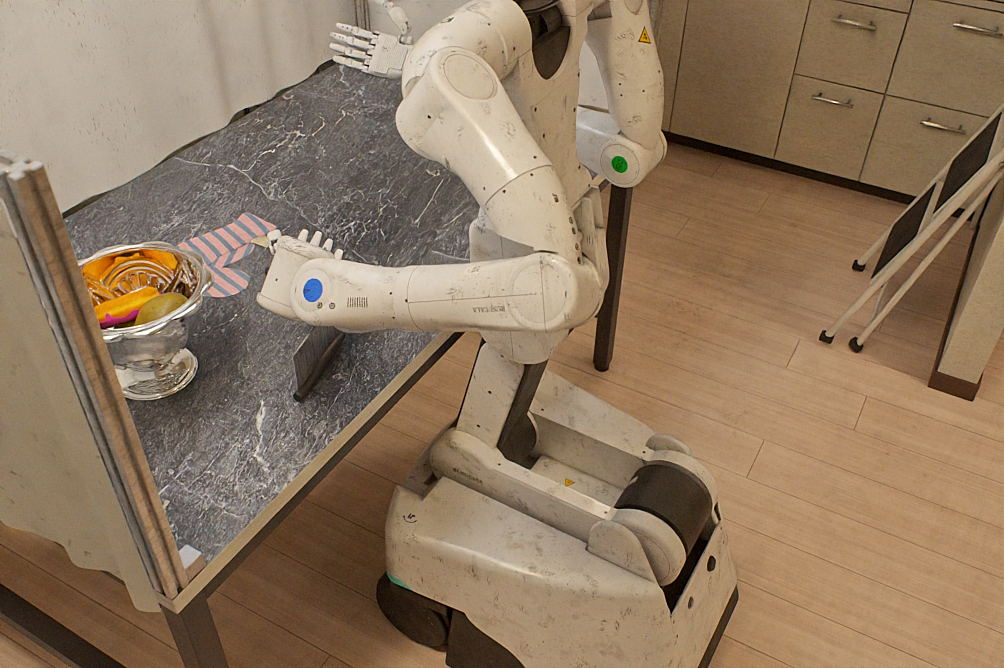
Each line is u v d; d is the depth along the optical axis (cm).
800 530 214.5
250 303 158.8
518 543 164.2
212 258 167.9
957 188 226.5
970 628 195.5
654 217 315.0
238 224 176.3
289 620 194.6
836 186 332.3
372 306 110.0
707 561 174.2
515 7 115.9
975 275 240.2
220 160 195.6
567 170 136.6
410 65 107.3
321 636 191.8
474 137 101.8
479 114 102.2
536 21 124.3
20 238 80.5
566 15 127.6
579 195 142.4
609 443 174.0
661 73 144.3
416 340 151.9
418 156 198.1
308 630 192.9
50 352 85.8
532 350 145.3
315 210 181.4
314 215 180.0
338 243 172.9
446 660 180.1
